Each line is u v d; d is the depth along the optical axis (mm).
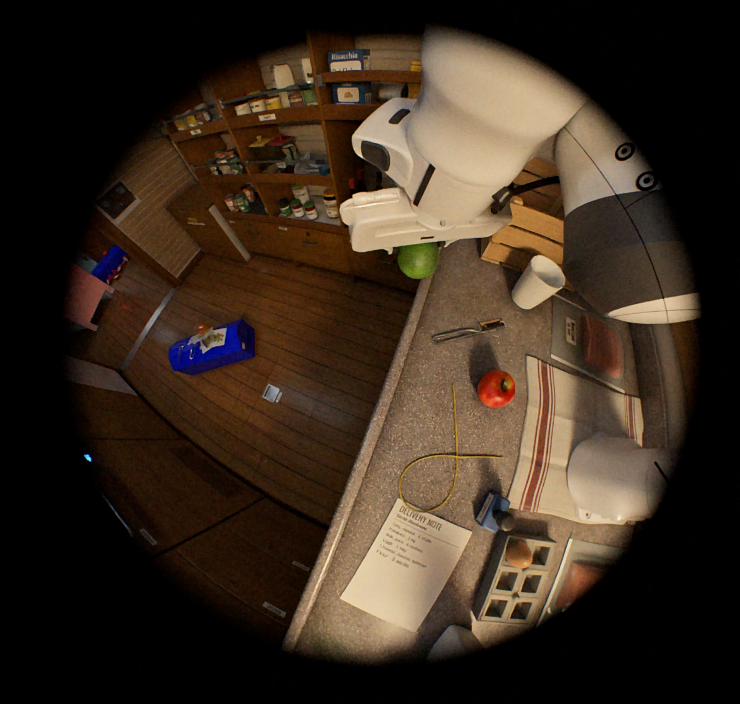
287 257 1555
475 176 98
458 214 139
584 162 62
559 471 291
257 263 1708
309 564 589
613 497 196
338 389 1268
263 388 1268
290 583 466
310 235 1231
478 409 344
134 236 1093
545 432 321
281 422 1185
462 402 350
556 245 365
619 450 227
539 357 381
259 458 1094
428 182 117
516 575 213
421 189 127
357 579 236
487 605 195
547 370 366
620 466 204
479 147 80
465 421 337
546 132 62
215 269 1707
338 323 1450
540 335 401
